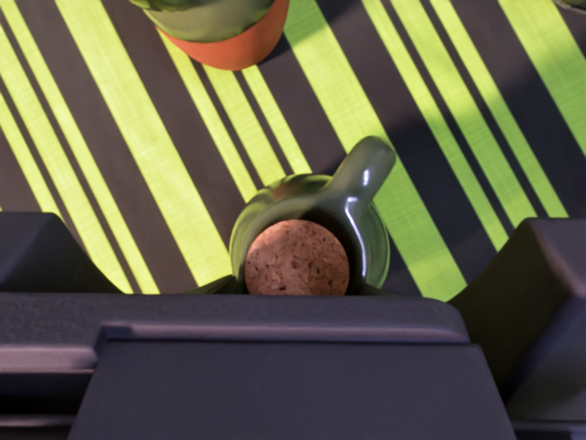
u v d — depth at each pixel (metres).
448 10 0.272
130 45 0.288
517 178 0.266
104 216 0.288
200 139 0.283
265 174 0.280
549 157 0.265
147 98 0.287
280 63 0.280
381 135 0.274
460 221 0.269
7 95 0.295
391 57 0.274
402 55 0.273
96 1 0.291
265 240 0.117
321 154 0.277
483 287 0.051
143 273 0.285
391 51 0.274
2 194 0.294
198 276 0.282
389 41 0.274
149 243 0.285
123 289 0.286
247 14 0.202
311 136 0.277
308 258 0.116
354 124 0.275
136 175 0.287
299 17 0.279
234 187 0.281
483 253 0.267
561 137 0.265
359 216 0.128
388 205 0.273
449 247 0.269
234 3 0.194
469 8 0.270
